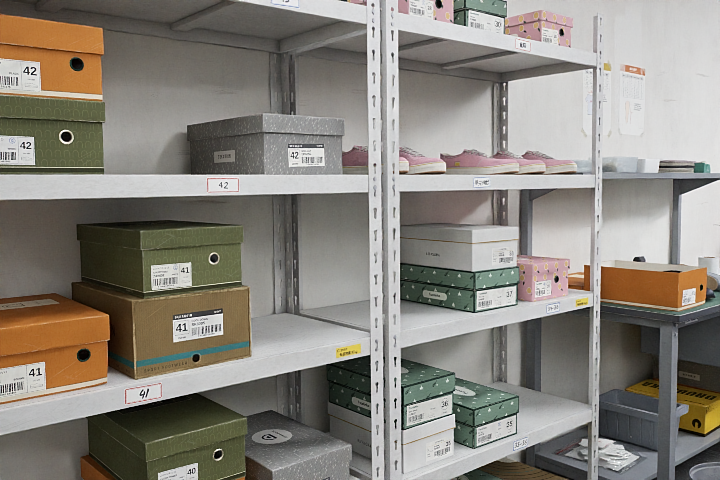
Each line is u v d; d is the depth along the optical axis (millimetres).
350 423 1858
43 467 1516
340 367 1872
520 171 2042
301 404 1904
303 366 1455
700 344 2763
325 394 2009
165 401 1508
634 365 3145
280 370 1418
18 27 1092
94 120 1173
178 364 1302
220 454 1413
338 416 1898
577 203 2787
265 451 1543
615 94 2928
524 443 1965
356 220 2051
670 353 2148
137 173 1618
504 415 1931
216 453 1406
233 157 1502
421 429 1738
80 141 1164
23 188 1089
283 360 1422
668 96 3222
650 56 3098
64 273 1524
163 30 1620
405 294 2060
